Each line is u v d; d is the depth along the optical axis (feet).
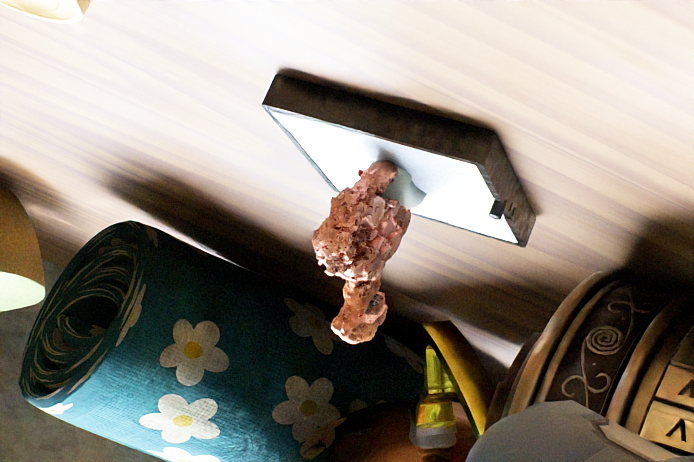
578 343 0.550
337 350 0.955
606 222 0.558
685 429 0.510
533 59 0.422
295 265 0.961
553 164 0.513
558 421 0.335
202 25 0.522
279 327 0.927
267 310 0.930
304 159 0.659
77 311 0.956
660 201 0.504
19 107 0.817
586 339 0.550
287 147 0.650
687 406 0.515
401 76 0.487
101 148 0.836
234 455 0.928
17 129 0.889
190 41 0.549
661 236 0.545
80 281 0.973
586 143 0.476
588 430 0.331
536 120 0.474
